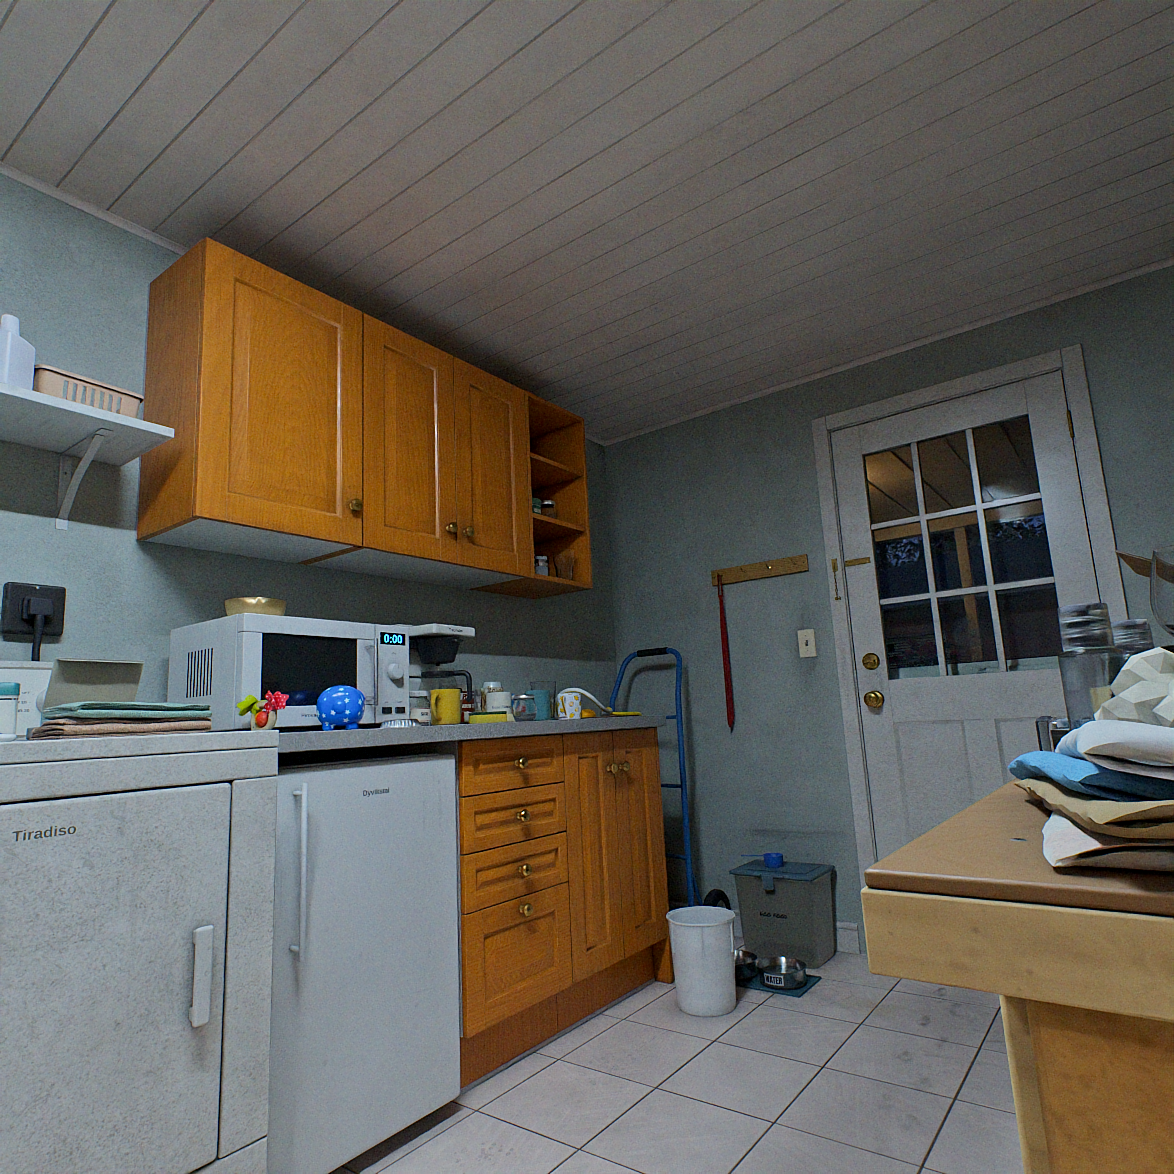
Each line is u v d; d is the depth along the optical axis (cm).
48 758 104.5
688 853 297.8
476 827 196.0
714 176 195.4
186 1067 112.7
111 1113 104.4
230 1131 116.7
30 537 174.7
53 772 104.8
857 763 284.9
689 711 332.4
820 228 218.7
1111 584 243.2
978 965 17.9
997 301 263.9
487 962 192.5
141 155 179.5
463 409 251.5
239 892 122.8
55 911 102.4
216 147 178.1
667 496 351.6
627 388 317.4
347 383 214.2
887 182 201.2
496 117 173.1
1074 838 18.6
